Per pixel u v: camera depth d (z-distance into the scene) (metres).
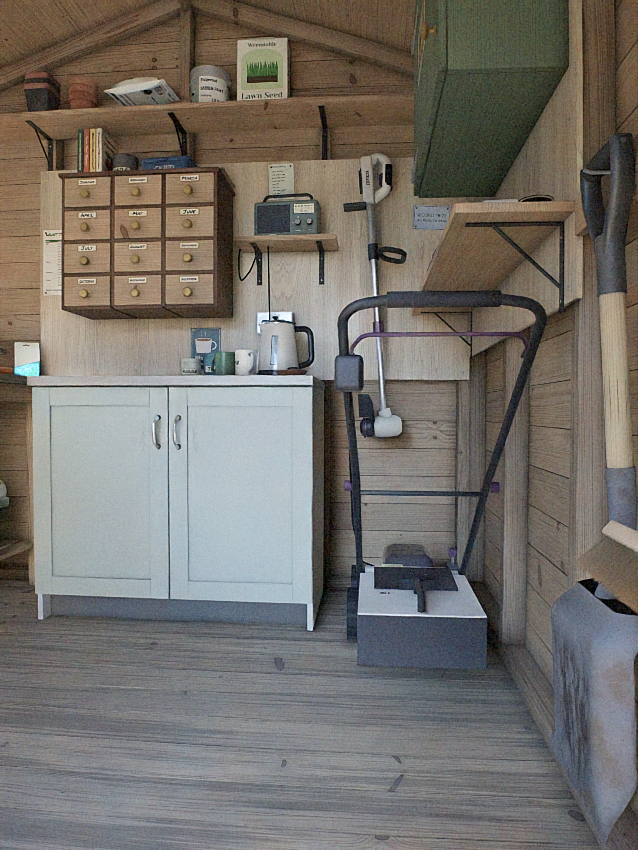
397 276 2.314
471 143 1.439
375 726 1.348
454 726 1.347
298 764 1.199
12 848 0.949
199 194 2.114
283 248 2.292
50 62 2.448
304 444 1.911
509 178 1.599
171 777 1.152
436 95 1.226
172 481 1.951
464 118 1.314
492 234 1.234
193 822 1.024
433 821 1.028
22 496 2.558
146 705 1.437
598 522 1.100
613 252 0.836
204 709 1.421
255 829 1.007
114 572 1.985
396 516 2.422
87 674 1.604
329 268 2.336
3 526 2.567
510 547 1.705
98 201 2.146
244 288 2.366
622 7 1.042
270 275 2.356
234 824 1.019
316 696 1.492
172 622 2.011
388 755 1.232
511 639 1.712
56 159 2.436
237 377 1.901
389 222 2.311
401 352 2.321
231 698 1.478
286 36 2.386
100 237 2.149
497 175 1.635
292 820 1.031
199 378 1.912
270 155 2.426
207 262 2.118
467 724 1.355
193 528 1.958
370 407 2.109
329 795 1.101
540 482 1.575
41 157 2.510
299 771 1.175
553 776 1.155
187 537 1.952
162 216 2.132
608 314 0.848
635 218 1.004
